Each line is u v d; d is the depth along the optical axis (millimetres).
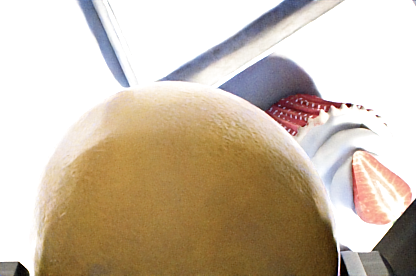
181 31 536
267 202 212
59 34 514
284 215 213
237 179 211
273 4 553
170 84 235
